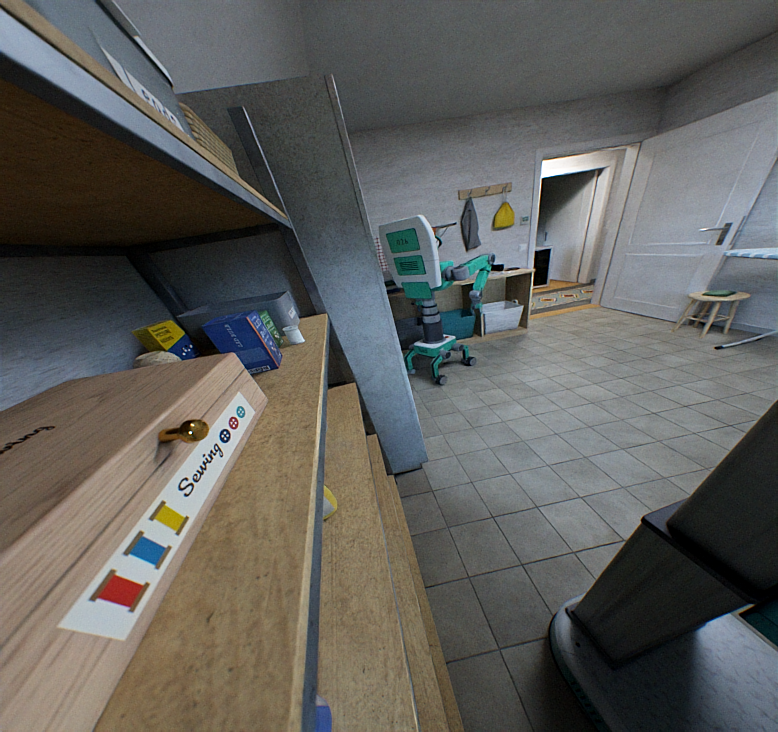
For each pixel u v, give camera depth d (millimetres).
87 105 109
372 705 277
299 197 677
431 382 2287
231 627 131
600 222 3978
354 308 869
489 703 701
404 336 2756
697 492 297
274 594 141
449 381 2255
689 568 329
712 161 2019
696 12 1365
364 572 391
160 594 146
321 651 320
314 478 216
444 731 426
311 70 1307
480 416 1773
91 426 183
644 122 2327
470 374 2308
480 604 889
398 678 291
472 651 793
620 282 3007
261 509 192
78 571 116
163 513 161
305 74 1307
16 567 100
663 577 371
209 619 136
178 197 315
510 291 2954
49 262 465
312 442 252
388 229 1730
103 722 109
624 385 1835
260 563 157
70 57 107
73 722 102
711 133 1976
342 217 717
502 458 1427
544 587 903
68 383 284
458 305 3060
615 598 493
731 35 1630
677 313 2558
